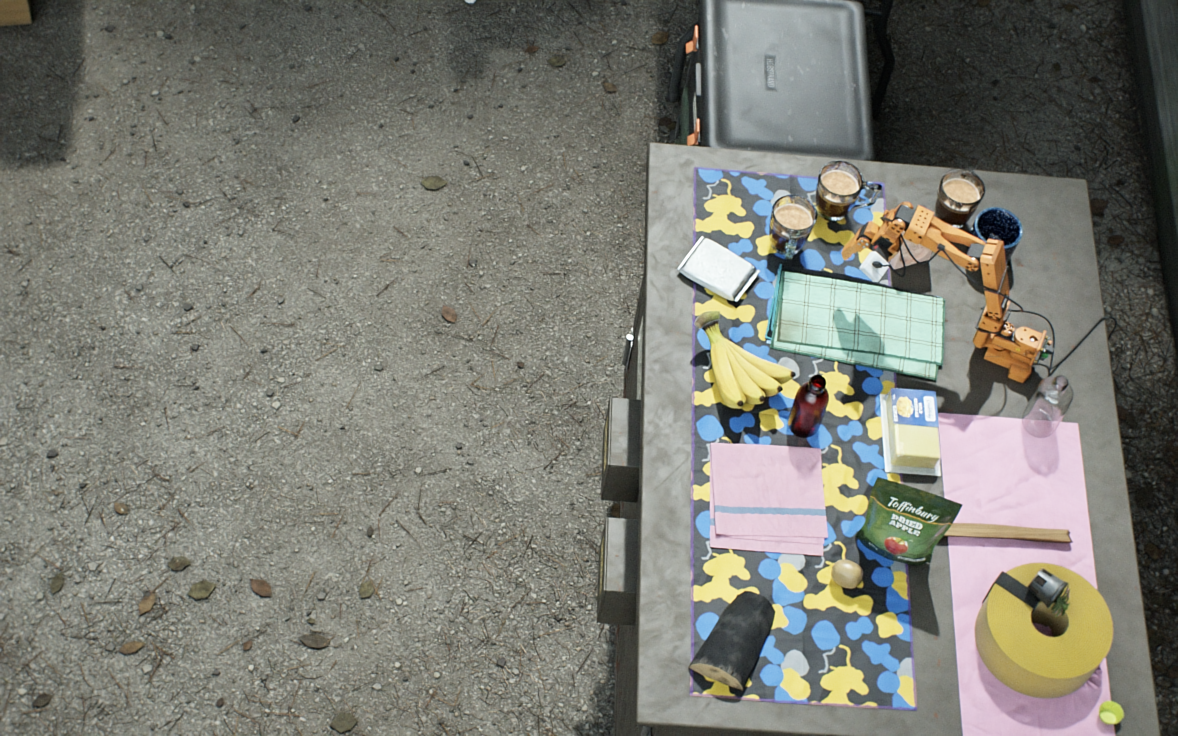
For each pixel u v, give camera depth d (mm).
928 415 3267
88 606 4005
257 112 4731
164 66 4782
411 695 3971
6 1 4732
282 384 4333
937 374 3364
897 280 3463
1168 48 4996
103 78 4743
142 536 4101
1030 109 4990
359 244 4556
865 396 3324
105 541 4086
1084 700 3060
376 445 4273
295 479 4209
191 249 4501
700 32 4249
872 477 3239
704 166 3558
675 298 3394
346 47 4873
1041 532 3192
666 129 4829
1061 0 5208
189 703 3915
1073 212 3587
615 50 4957
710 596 3091
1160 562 4314
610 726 3978
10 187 4543
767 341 3363
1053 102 5011
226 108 4732
